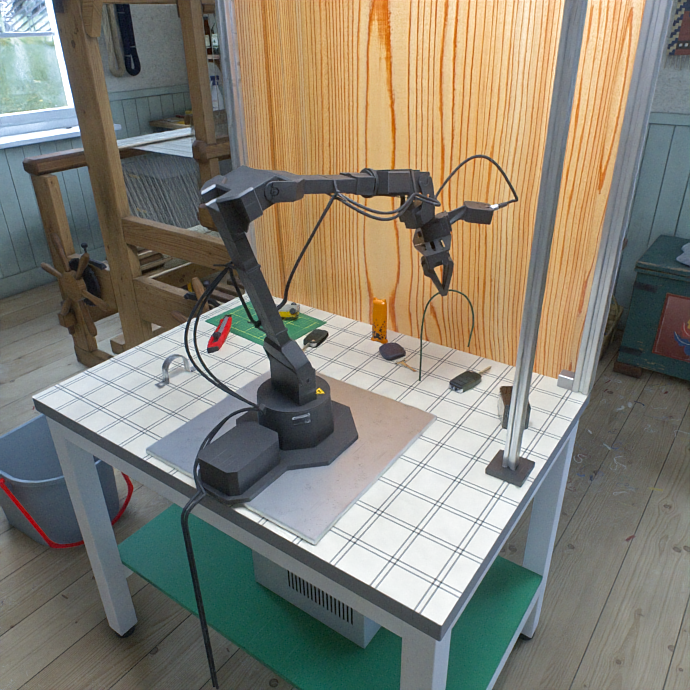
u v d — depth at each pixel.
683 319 2.326
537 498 1.278
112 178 2.015
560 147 0.717
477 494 0.918
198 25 1.671
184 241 1.914
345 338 1.375
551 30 0.966
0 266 3.329
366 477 0.940
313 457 0.971
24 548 1.761
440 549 0.825
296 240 1.466
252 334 1.395
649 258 2.360
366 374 1.234
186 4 1.639
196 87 1.738
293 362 0.931
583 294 1.106
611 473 2.005
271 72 1.313
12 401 2.452
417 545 0.832
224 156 1.873
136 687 1.387
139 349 1.345
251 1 1.271
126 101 3.665
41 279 3.525
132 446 1.037
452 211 1.026
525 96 1.029
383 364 1.268
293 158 1.372
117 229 2.114
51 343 2.893
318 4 1.185
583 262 1.083
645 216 2.666
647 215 2.659
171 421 1.100
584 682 1.379
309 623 1.258
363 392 1.155
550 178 0.743
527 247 1.133
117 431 1.076
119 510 1.892
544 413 1.102
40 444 1.907
